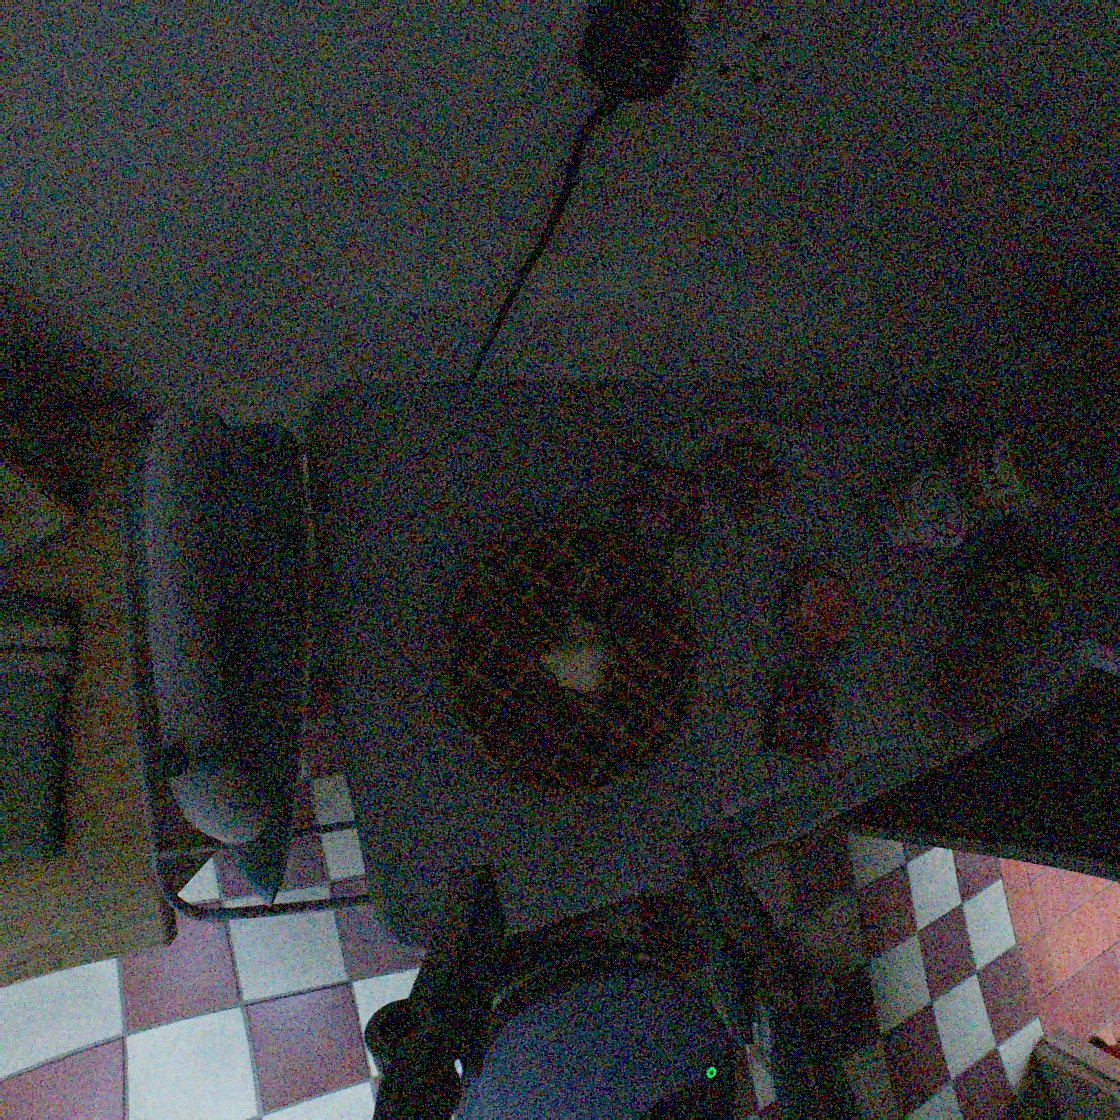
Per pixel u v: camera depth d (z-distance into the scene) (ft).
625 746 1.284
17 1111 2.685
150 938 1.274
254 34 0.757
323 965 3.330
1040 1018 4.867
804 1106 0.278
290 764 1.078
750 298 1.797
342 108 0.921
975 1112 4.395
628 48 0.797
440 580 1.299
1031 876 5.287
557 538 1.365
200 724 0.739
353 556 1.255
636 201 1.310
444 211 1.238
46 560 1.424
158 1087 2.867
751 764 1.405
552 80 0.950
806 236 1.513
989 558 1.723
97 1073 2.806
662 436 1.569
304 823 3.549
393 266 1.383
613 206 1.317
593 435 1.510
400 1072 0.345
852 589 1.645
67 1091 2.753
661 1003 3.087
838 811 1.459
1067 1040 4.766
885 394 1.933
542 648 1.269
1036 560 1.581
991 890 5.073
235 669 0.946
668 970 3.192
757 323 1.958
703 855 0.524
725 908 0.448
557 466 1.456
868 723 1.546
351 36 0.796
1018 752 4.109
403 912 1.095
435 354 1.817
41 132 0.814
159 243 1.104
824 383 2.549
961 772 3.953
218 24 0.732
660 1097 2.926
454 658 1.209
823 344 2.177
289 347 1.606
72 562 1.447
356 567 1.251
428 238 1.314
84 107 0.794
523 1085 2.747
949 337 2.242
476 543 1.345
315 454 1.290
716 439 1.623
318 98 0.889
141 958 3.015
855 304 1.907
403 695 1.213
